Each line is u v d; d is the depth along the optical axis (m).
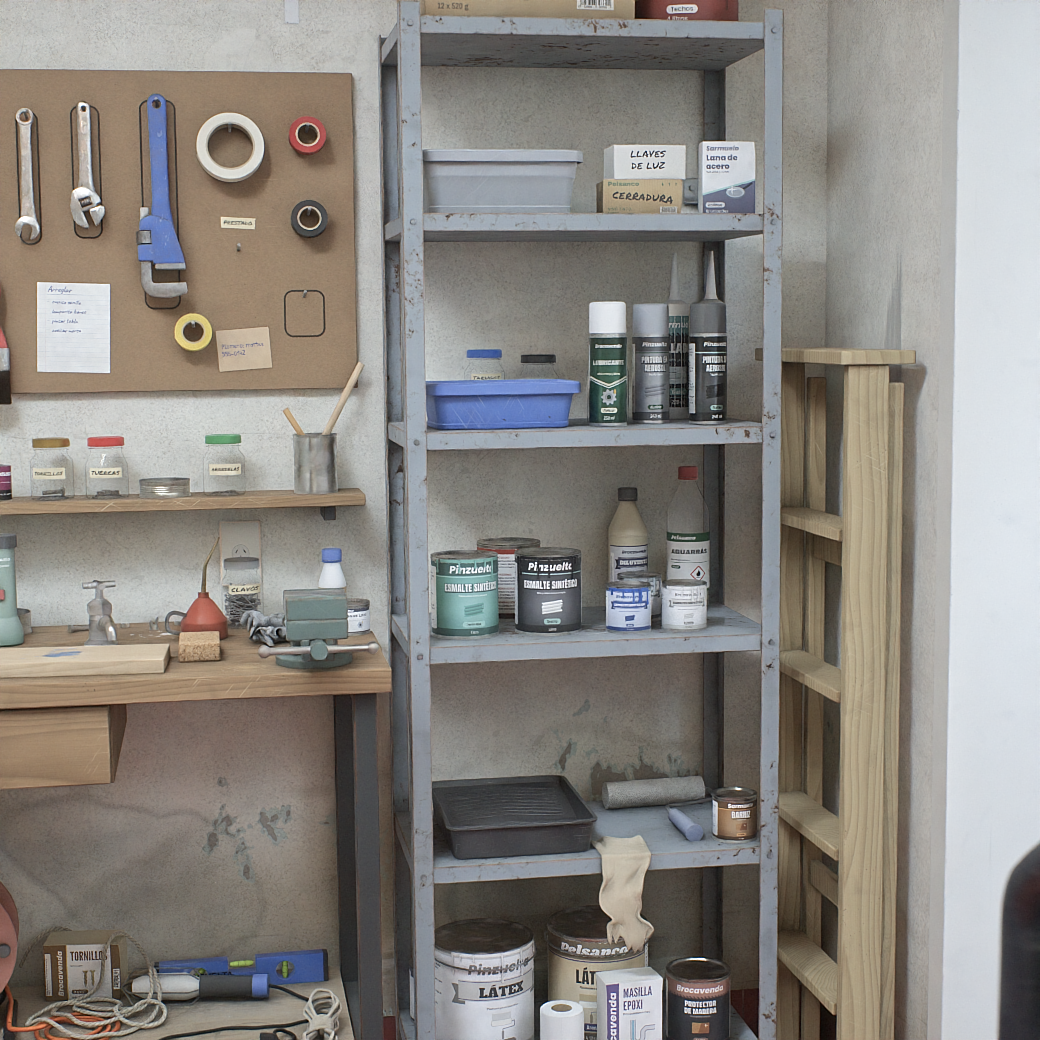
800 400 3.139
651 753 3.272
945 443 2.701
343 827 3.126
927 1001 2.856
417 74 2.703
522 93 3.102
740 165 2.874
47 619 3.058
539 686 3.222
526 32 2.728
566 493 3.192
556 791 3.145
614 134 3.137
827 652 3.282
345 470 3.119
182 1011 2.970
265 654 2.541
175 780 3.126
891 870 2.875
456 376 3.135
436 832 3.045
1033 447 2.697
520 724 3.223
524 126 3.109
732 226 2.817
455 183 2.773
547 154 2.773
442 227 2.738
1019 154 2.643
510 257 3.129
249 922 3.176
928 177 2.759
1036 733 2.749
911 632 2.881
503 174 2.778
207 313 3.030
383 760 3.187
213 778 3.138
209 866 3.153
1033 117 2.641
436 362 3.126
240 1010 2.972
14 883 3.097
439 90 3.077
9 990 2.964
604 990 2.937
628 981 2.939
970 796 2.741
